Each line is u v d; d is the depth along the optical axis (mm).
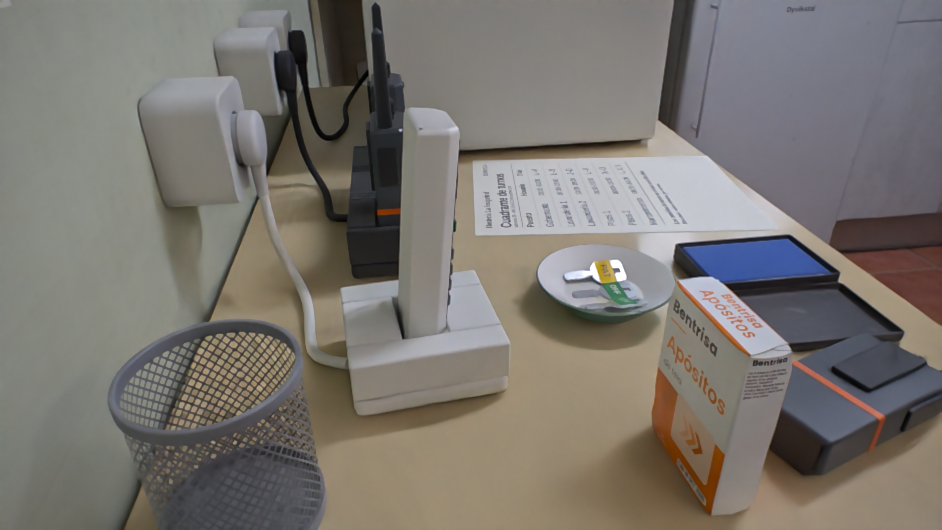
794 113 1727
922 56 1740
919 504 339
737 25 1590
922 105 1812
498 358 395
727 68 1640
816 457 342
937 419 393
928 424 390
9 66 288
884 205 1960
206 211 557
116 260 376
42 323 296
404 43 735
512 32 745
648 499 342
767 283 510
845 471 358
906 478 354
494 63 760
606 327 481
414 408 407
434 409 405
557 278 519
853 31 1638
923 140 1867
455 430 389
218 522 331
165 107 427
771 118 1725
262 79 643
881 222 2070
